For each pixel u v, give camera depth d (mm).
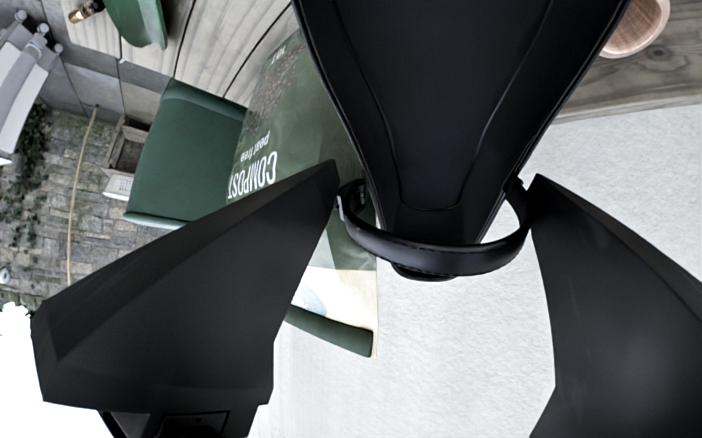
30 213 828
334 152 159
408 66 66
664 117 78
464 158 98
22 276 694
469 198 121
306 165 153
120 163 1631
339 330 165
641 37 59
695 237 56
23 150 724
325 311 181
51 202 1021
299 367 379
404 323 254
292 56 201
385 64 67
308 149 156
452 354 204
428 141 95
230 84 329
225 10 176
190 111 396
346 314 164
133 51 192
